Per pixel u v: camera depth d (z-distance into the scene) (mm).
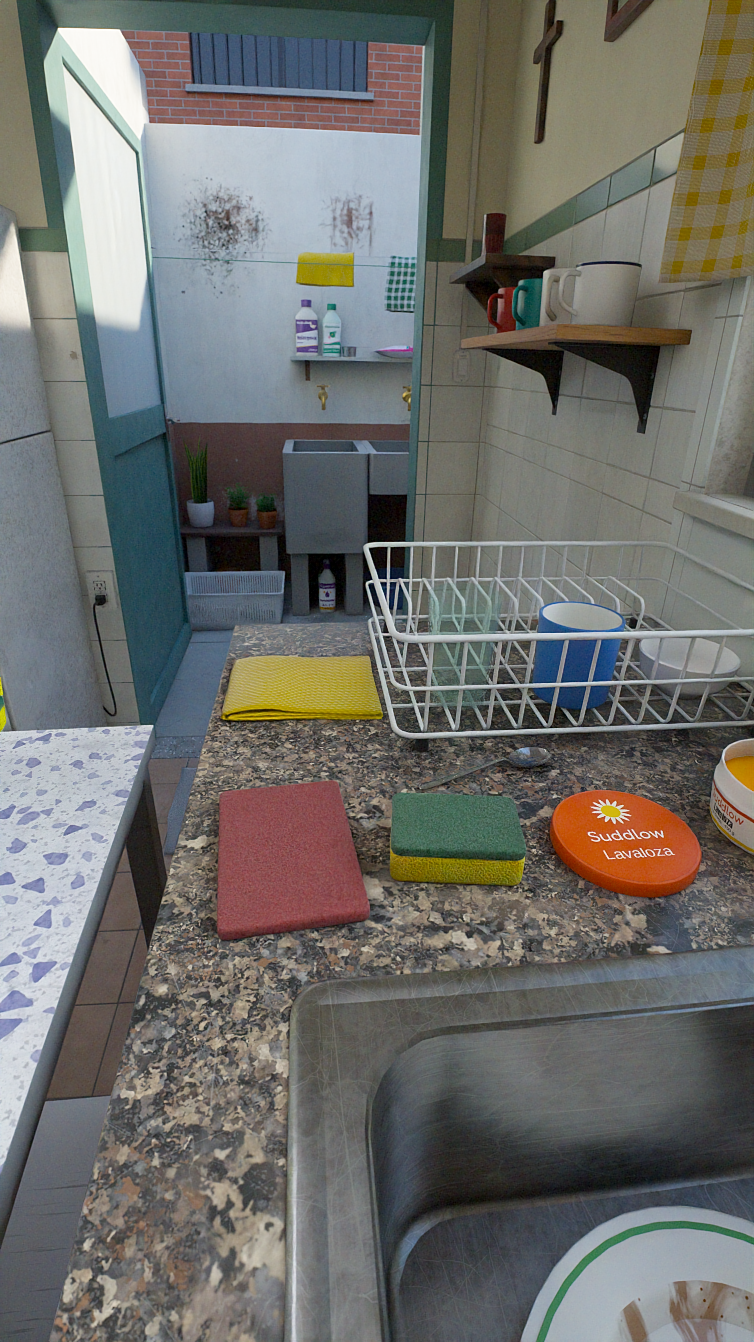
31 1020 376
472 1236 394
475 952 394
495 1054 355
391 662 780
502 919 419
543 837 493
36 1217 800
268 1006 358
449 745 612
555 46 1218
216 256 3130
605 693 629
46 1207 811
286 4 1354
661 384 896
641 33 904
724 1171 425
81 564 1859
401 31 1453
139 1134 294
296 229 3113
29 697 1501
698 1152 415
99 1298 238
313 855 458
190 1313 235
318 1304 236
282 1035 342
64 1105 931
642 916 422
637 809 508
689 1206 409
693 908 429
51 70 1400
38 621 1562
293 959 387
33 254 1514
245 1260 251
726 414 771
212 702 2546
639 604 979
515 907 428
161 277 3146
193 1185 276
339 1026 345
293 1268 247
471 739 622
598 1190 416
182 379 3361
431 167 1517
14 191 1458
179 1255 252
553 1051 360
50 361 1620
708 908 429
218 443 3520
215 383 3385
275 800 515
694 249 733
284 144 2954
